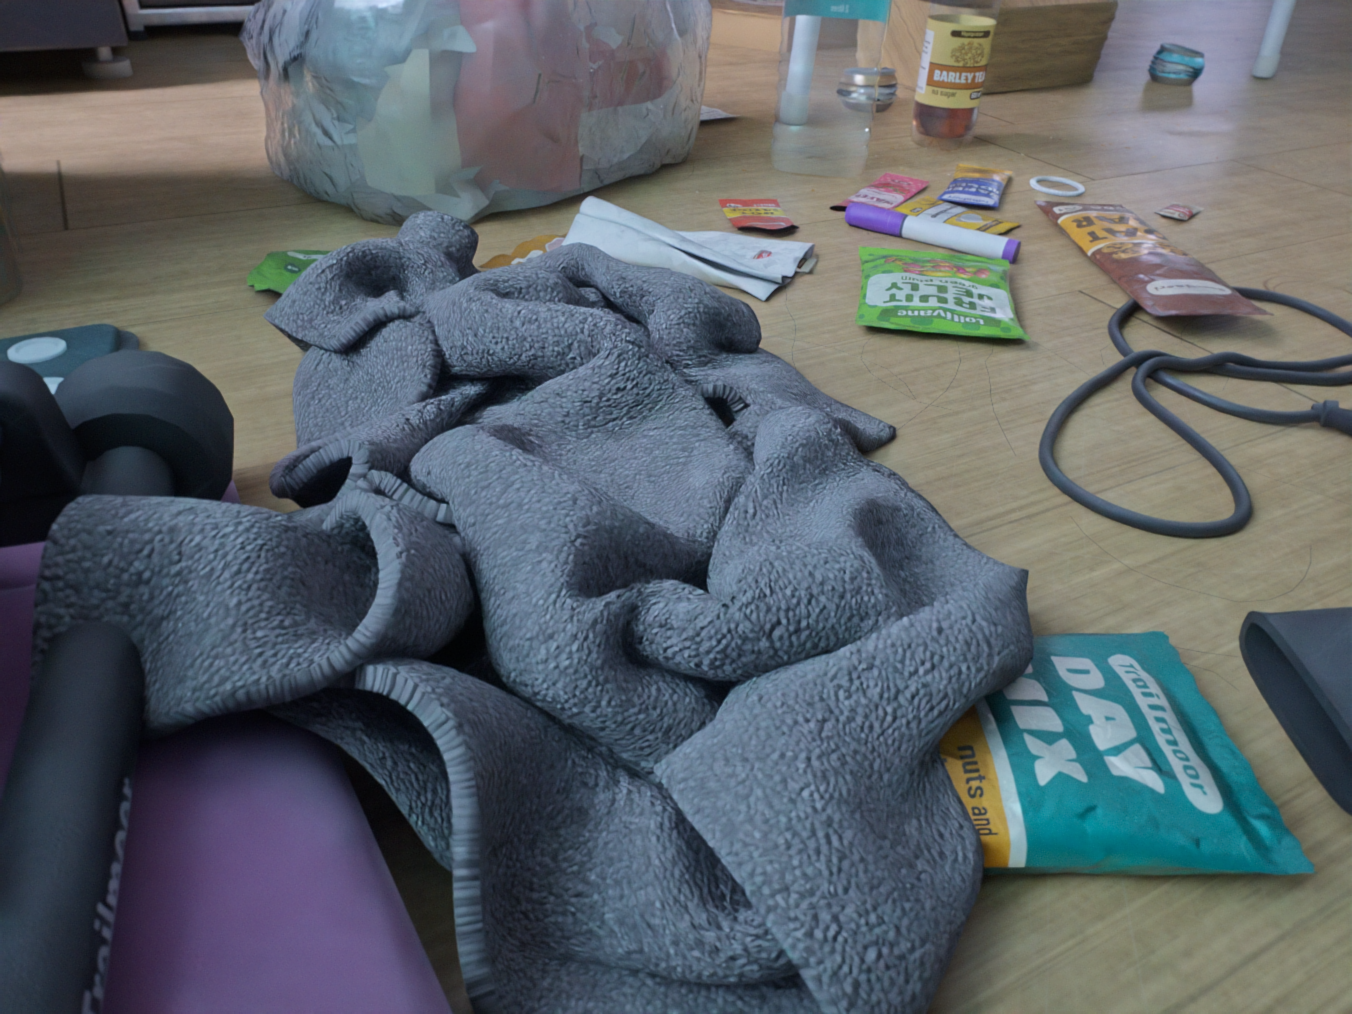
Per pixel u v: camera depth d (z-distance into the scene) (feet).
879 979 0.758
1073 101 3.947
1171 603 1.344
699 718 0.953
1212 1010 0.874
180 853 0.753
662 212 2.614
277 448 1.578
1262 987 0.894
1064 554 1.427
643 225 2.274
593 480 1.321
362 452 1.135
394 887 0.819
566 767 0.931
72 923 0.619
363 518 0.951
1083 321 2.128
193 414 1.083
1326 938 0.937
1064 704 1.072
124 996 0.655
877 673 0.924
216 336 1.900
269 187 2.655
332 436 1.367
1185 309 2.058
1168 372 1.937
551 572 0.947
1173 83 4.287
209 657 0.796
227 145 2.966
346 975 0.696
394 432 1.273
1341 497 1.584
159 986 0.662
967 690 0.943
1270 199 2.936
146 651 0.838
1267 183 3.077
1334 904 0.968
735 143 3.216
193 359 1.818
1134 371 1.935
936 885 0.852
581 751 0.951
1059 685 1.098
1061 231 2.617
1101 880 0.980
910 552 1.277
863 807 0.851
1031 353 1.984
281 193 2.618
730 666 0.936
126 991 0.658
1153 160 3.250
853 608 0.970
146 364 1.098
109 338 1.762
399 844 0.982
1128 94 4.102
